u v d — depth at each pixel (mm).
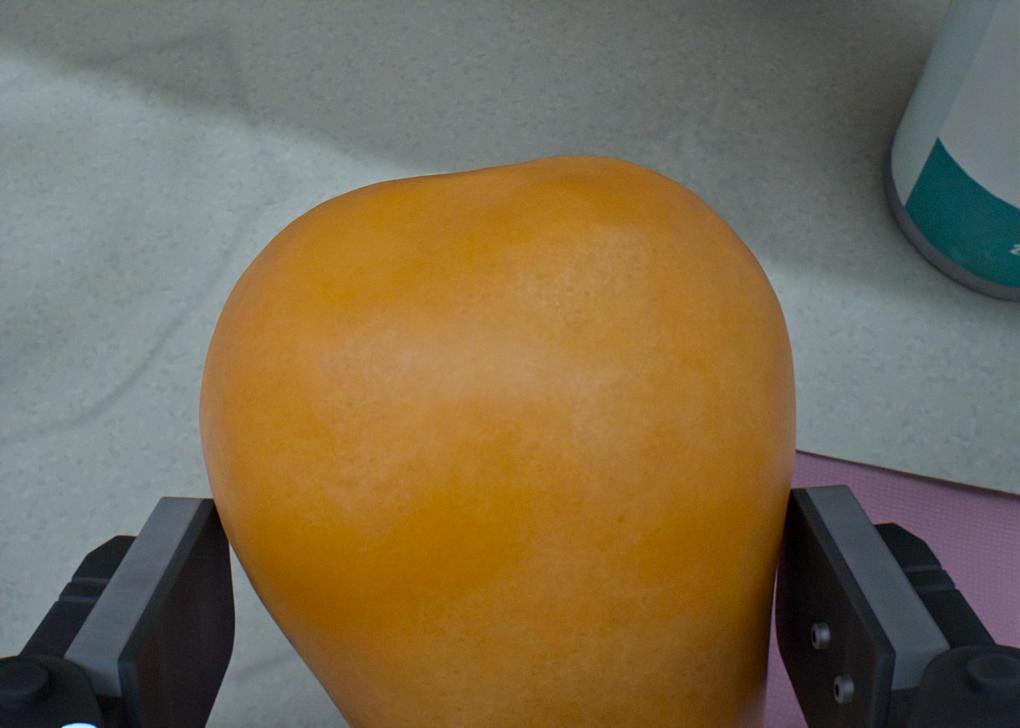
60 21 341
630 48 318
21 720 83
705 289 109
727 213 279
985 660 79
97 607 103
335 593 102
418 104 310
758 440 106
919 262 263
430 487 98
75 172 302
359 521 100
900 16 319
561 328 101
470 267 107
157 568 111
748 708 105
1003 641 170
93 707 85
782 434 111
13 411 254
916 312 254
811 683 106
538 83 312
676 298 106
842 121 295
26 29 340
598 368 100
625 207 113
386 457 100
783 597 121
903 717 83
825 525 111
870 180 281
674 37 320
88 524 235
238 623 218
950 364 244
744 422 105
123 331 268
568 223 109
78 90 322
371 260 112
